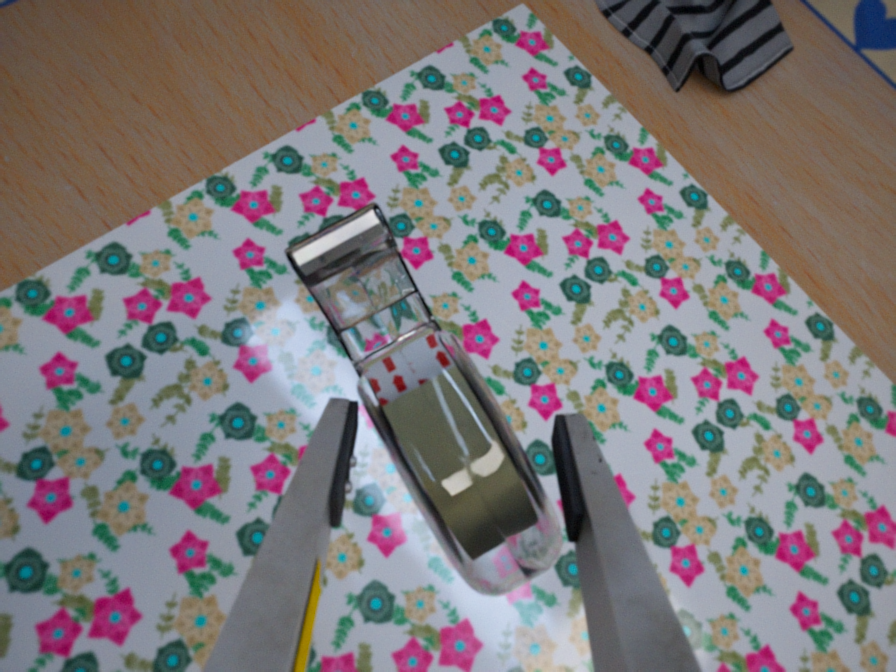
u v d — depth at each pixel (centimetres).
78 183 45.1
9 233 43.2
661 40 56.3
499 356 45.6
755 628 42.3
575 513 14.2
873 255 54.2
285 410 42.0
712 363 48.2
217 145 47.8
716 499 44.8
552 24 56.8
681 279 50.1
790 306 50.9
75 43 48.6
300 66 51.2
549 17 57.0
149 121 47.5
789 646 42.3
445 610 39.7
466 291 46.9
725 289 50.5
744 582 43.2
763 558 43.9
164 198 45.7
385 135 50.1
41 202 44.2
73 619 36.4
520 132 52.2
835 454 47.4
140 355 41.7
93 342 41.5
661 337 48.2
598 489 14.5
